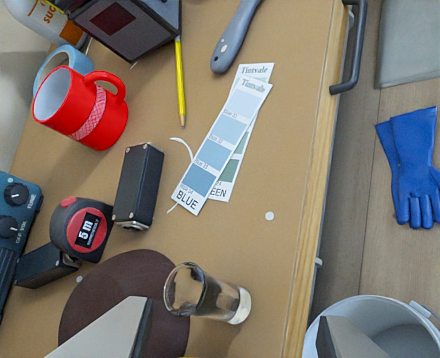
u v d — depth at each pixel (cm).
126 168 63.7
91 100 68.0
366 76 145.0
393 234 124.6
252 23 63.7
